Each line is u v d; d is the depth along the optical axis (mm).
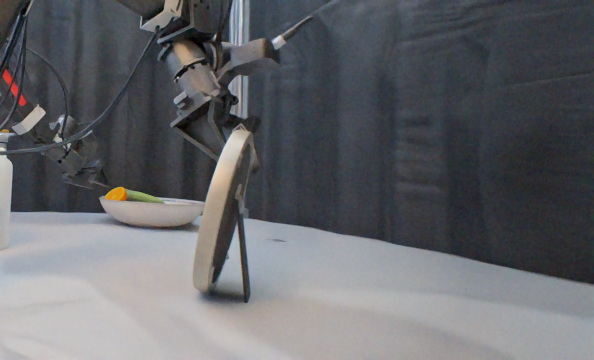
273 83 1278
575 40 774
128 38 1356
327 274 540
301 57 1192
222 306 380
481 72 816
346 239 917
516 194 779
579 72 767
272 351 283
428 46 886
